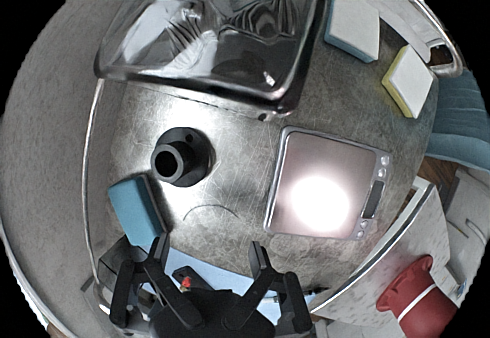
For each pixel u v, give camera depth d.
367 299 0.282
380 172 0.177
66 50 0.085
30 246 0.095
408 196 1.036
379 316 0.312
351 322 0.314
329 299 0.285
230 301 0.104
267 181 0.206
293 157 0.180
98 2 0.073
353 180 0.181
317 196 0.190
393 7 0.174
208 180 0.212
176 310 0.081
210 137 0.198
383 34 0.134
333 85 0.169
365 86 0.164
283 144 0.181
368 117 0.174
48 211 0.149
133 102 0.191
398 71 0.129
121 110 0.195
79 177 0.219
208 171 0.209
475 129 0.186
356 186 0.182
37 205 0.121
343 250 0.226
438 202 0.205
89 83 0.162
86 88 0.161
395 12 0.187
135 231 0.208
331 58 0.160
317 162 0.179
